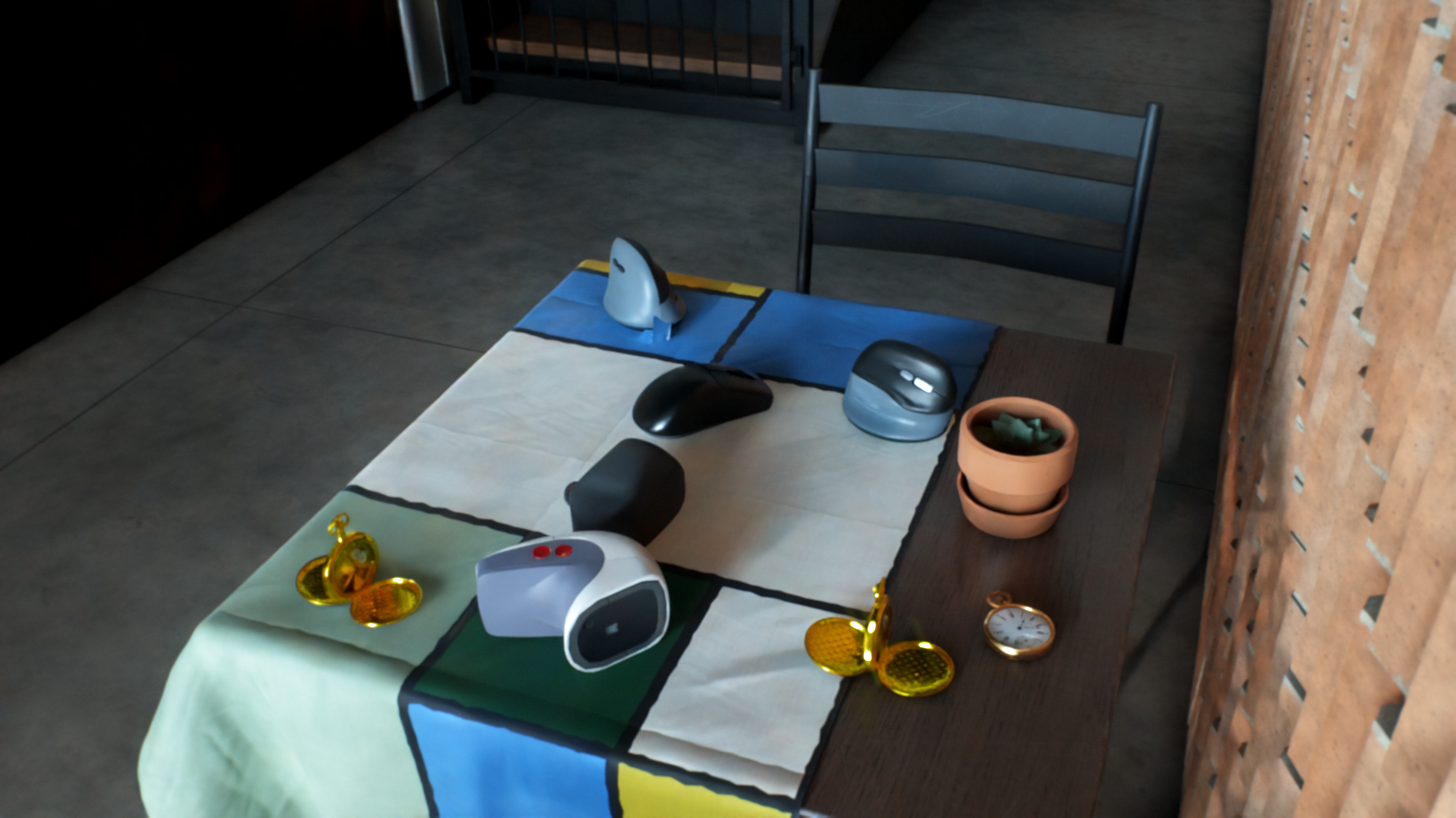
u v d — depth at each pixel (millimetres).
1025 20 4478
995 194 1578
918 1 4507
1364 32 1113
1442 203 654
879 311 1215
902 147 3516
